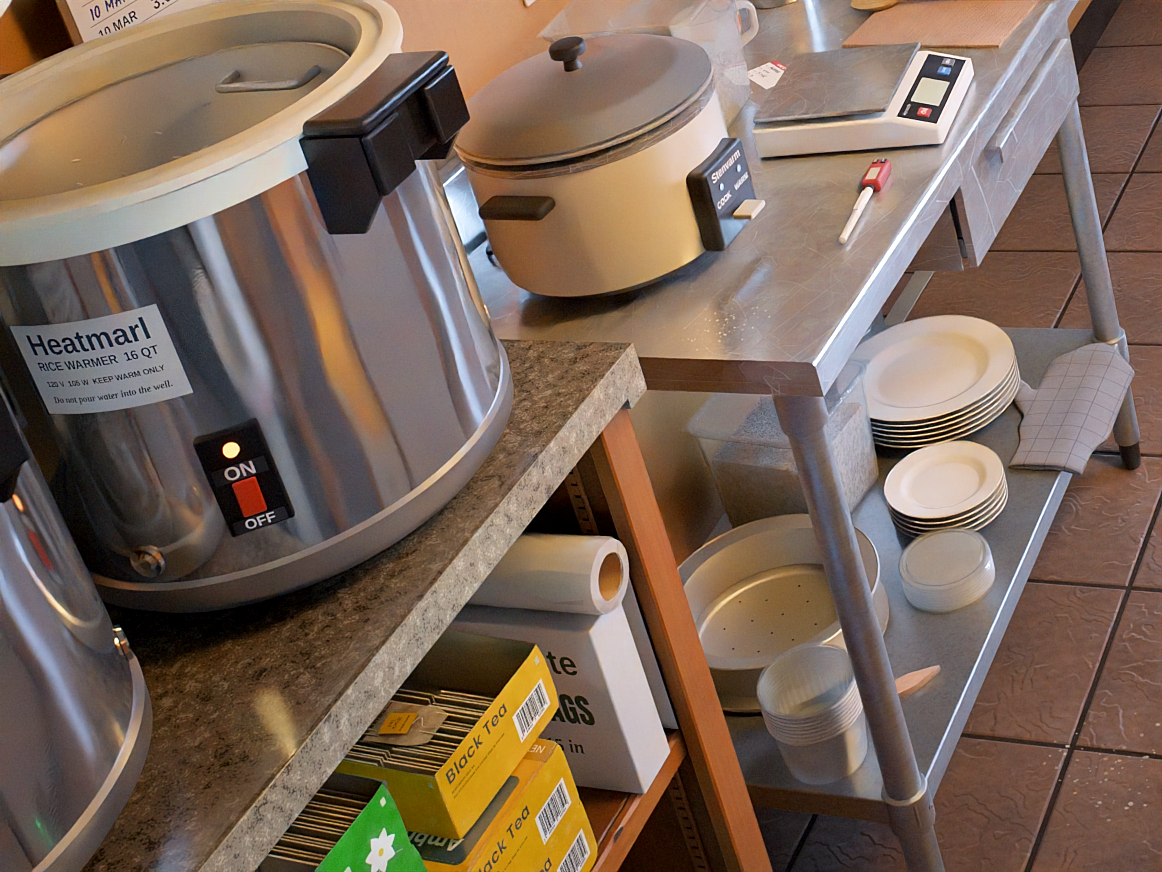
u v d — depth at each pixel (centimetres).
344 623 132.5
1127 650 257.7
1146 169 383.2
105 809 112.9
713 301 194.7
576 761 167.4
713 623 242.4
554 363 159.7
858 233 202.0
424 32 213.5
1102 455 298.8
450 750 148.2
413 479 136.1
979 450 256.5
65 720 111.0
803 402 187.1
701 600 243.3
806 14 264.0
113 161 148.2
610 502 162.3
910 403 270.2
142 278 122.3
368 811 132.2
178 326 124.0
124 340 123.6
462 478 139.7
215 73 149.9
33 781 108.2
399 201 134.6
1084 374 275.6
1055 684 254.5
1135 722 245.2
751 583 247.6
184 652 133.1
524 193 190.6
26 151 142.0
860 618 198.3
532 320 198.7
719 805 175.4
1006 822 234.2
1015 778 240.5
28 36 163.2
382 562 138.3
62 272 121.6
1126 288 343.0
